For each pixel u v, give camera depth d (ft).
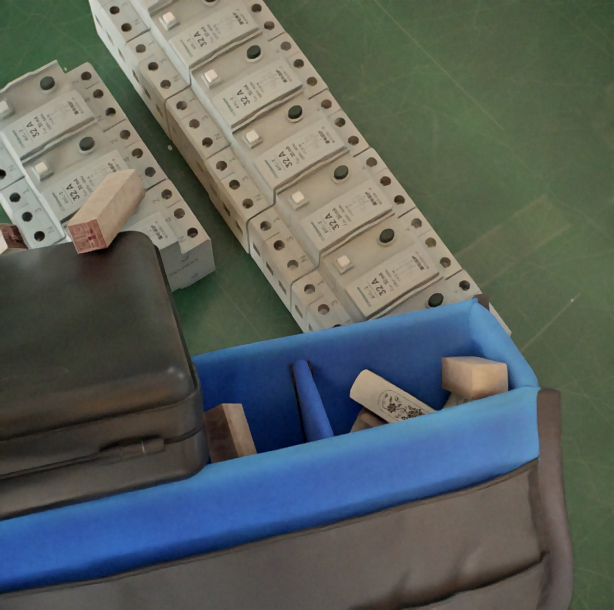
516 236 2.384
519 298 2.345
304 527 1.746
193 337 2.314
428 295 2.131
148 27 2.344
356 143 2.295
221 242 2.374
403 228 2.170
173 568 1.714
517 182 2.420
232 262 2.362
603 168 2.431
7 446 1.581
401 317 1.992
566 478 2.237
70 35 2.513
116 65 2.492
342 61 2.500
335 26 2.526
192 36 2.262
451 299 2.129
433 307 2.120
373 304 2.104
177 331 1.752
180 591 1.733
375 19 2.532
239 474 1.694
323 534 1.732
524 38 2.521
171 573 1.718
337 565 1.756
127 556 1.718
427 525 1.759
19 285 1.905
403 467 1.732
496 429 1.738
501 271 2.361
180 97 2.298
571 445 2.256
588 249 2.377
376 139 2.446
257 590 1.750
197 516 1.709
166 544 1.720
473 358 1.956
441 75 2.493
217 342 2.311
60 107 2.213
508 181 2.421
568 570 1.852
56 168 2.199
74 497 1.633
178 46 2.259
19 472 1.601
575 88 2.486
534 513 1.812
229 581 1.736
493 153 2.439
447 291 2.134
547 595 1.878
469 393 1.833
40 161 2.203
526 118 2.464
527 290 2.350
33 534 1.681
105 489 1.637
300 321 2.289
